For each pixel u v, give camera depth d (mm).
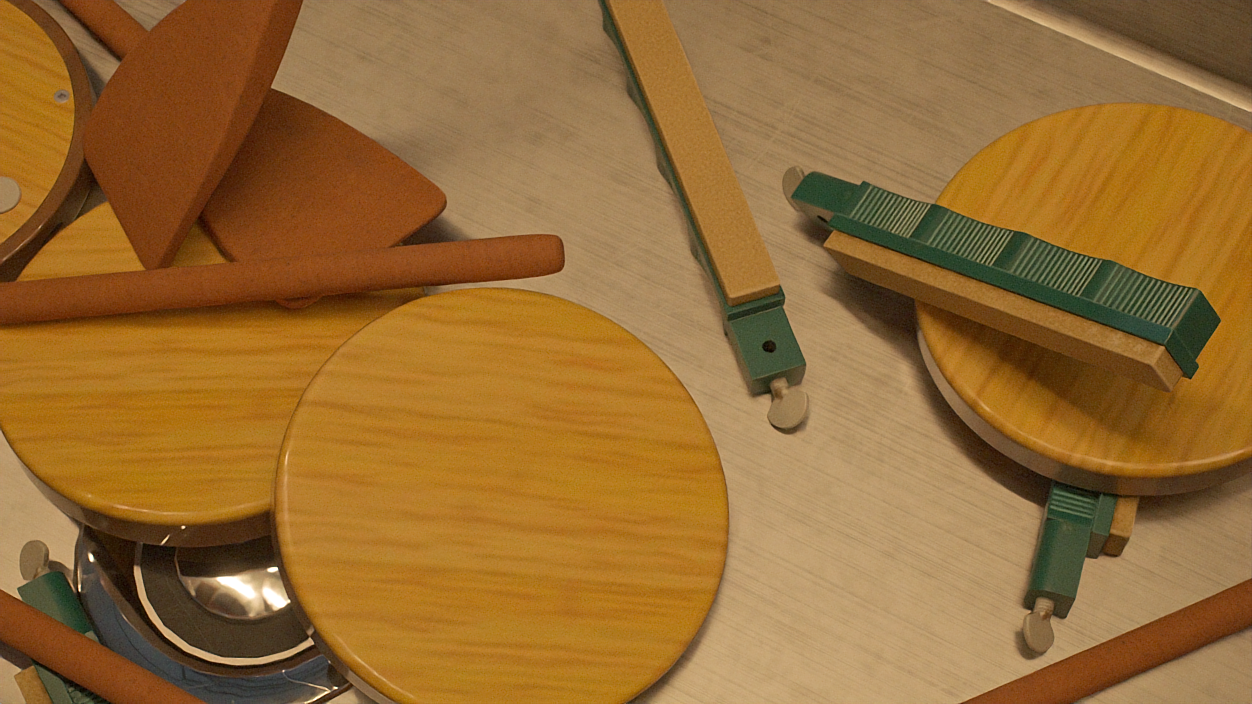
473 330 435
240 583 441
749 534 451
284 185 467
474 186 491
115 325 452
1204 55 503
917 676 437
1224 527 453
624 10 491
